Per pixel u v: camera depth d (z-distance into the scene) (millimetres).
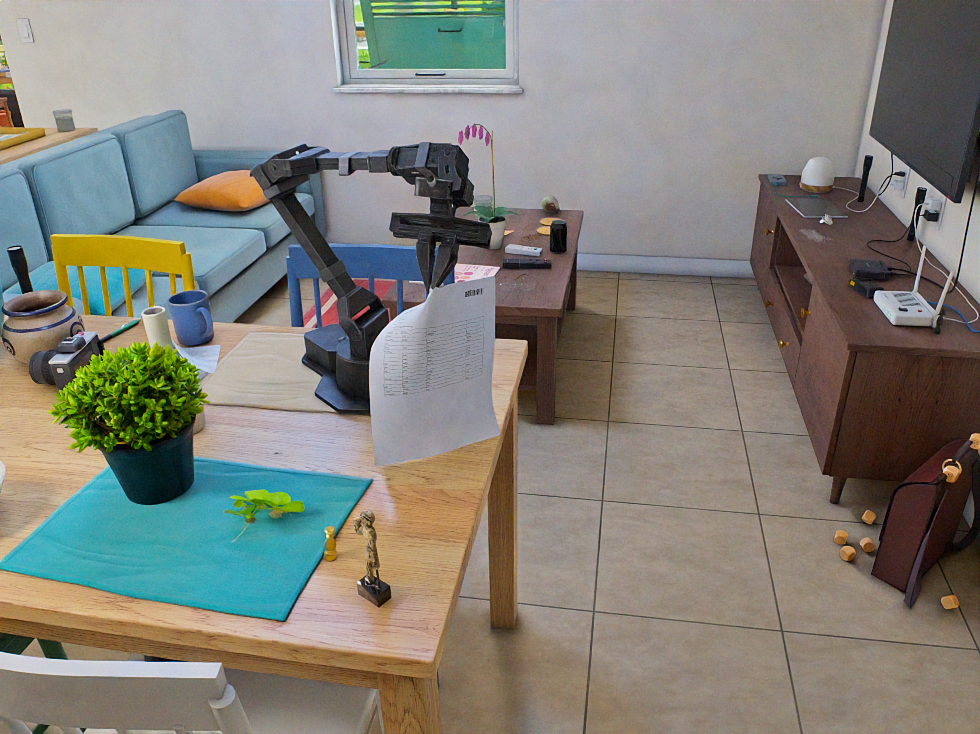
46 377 1448
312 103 3899
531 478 2462
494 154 3864
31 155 3112
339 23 3772
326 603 973
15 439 1320
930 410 2089
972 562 2076
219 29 3803
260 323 3544
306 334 1535
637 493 2383
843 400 2122
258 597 979
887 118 2828
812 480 2421
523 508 2330
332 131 3949
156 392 1077
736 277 3935
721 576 2058
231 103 3969
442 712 1702
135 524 1112
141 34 3879
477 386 1276
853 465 2207
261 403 1407
